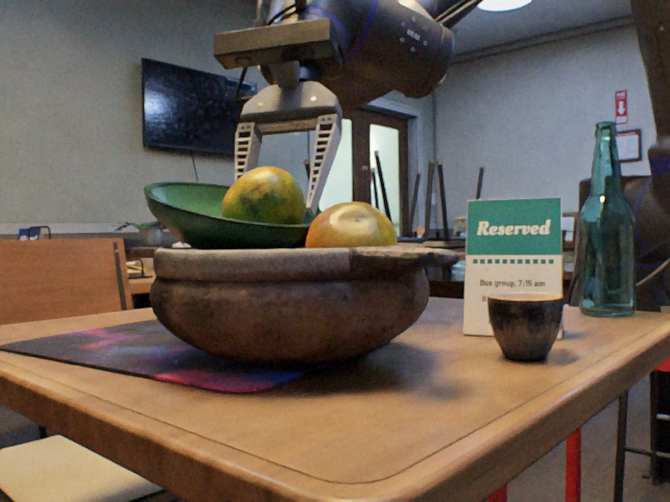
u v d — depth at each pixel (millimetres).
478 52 6083
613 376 477
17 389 471
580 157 5463
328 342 429
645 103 5071
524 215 633
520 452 340
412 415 362
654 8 900
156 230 3525
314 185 569
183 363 505
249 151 608
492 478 313
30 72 3284
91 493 898
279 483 269
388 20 702
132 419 365
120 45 3697
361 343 448
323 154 582
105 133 3630
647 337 604
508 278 627
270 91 634
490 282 633
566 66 5516
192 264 431
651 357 573
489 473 310
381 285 436
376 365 501
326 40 559
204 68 4187
